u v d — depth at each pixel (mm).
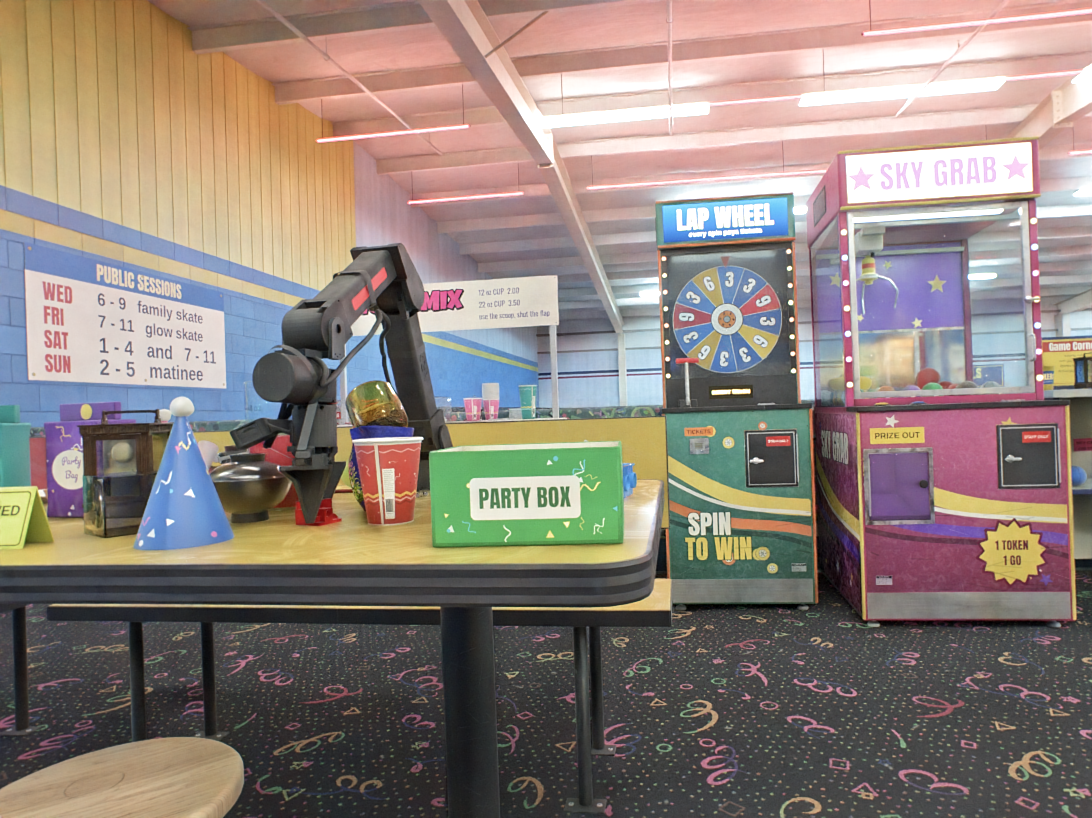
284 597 651
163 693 2225
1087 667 2176
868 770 1614
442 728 1914
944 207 2737
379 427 968
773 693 2071
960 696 1997
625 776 1629
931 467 2591
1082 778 1549
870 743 1742
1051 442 2533
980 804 1462
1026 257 2697
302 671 2385
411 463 886
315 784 1637
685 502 2942
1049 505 2538
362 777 1663
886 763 1642
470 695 977
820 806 1476
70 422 1043
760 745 1754
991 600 2563
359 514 984
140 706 1651
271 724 1971
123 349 5758
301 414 896
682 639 2594
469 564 628
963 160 2696
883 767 1624
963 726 1813
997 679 2108
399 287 1125
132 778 834
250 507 921
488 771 988
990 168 2683
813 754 1698
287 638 2755
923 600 2595
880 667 2241
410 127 8651
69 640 2820
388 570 637
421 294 1166
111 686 2301
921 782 1554
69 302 5254
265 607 1577
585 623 1476
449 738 988
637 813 1476
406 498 884
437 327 3699
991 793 1501
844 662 2297
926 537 2595
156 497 769
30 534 829
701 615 2887
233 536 818
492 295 3659
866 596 2625
